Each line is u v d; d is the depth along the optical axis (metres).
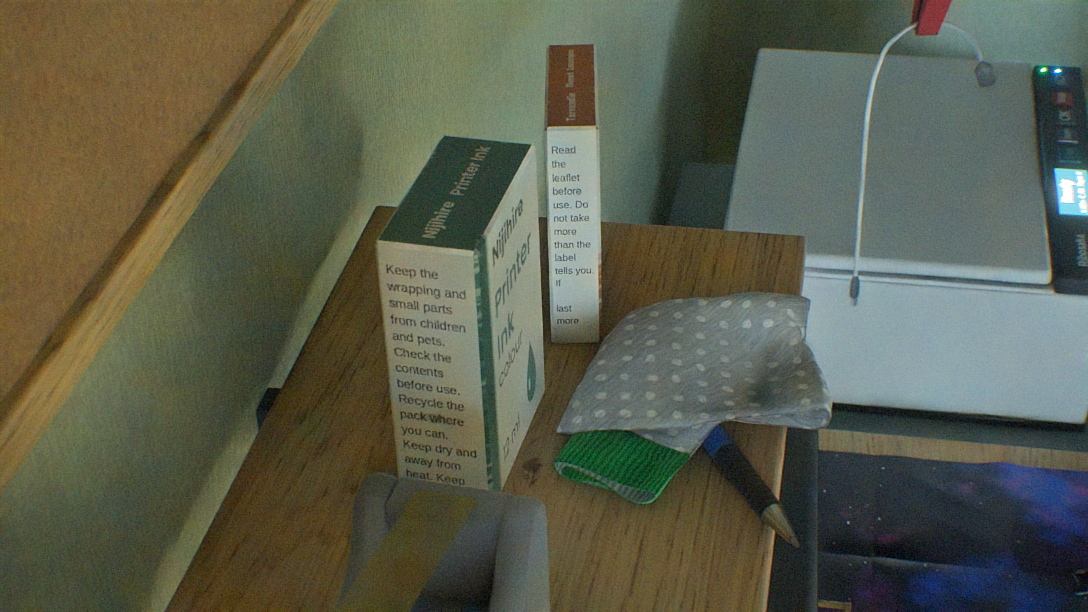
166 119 0.547
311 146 0.724
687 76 2.276
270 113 0.670
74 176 0.485
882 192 1.636
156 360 0.577
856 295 1.458
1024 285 1.528
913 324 1.566
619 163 1.681
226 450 0.651
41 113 0.463
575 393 0.619
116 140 0.511
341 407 0.639
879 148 1.707
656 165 1.999
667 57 2.024
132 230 0.524
